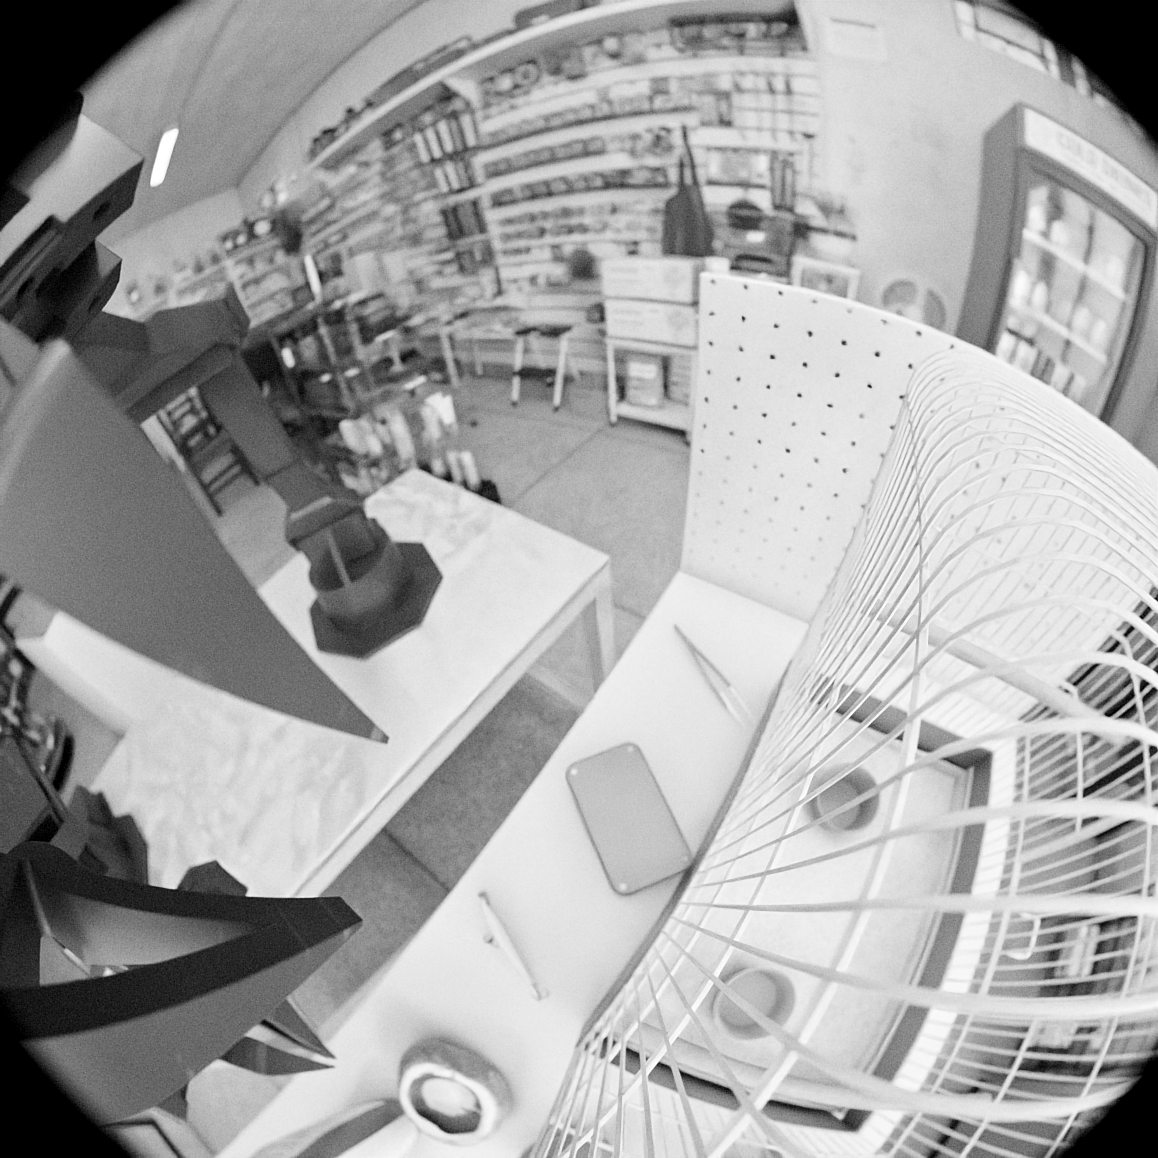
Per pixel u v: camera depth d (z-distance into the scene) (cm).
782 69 63.2
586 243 185.6
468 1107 13.4
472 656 46.2
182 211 183.9
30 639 51.3
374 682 44.6
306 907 5.4
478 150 154.9
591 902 27.2
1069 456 5.7
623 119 116.2
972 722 31.7
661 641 42.6
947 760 28.3
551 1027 20.3
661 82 90.3
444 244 219.8
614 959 24.0
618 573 150.4
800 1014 18.3
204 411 304.0
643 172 130.0
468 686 43.7
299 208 233.5
